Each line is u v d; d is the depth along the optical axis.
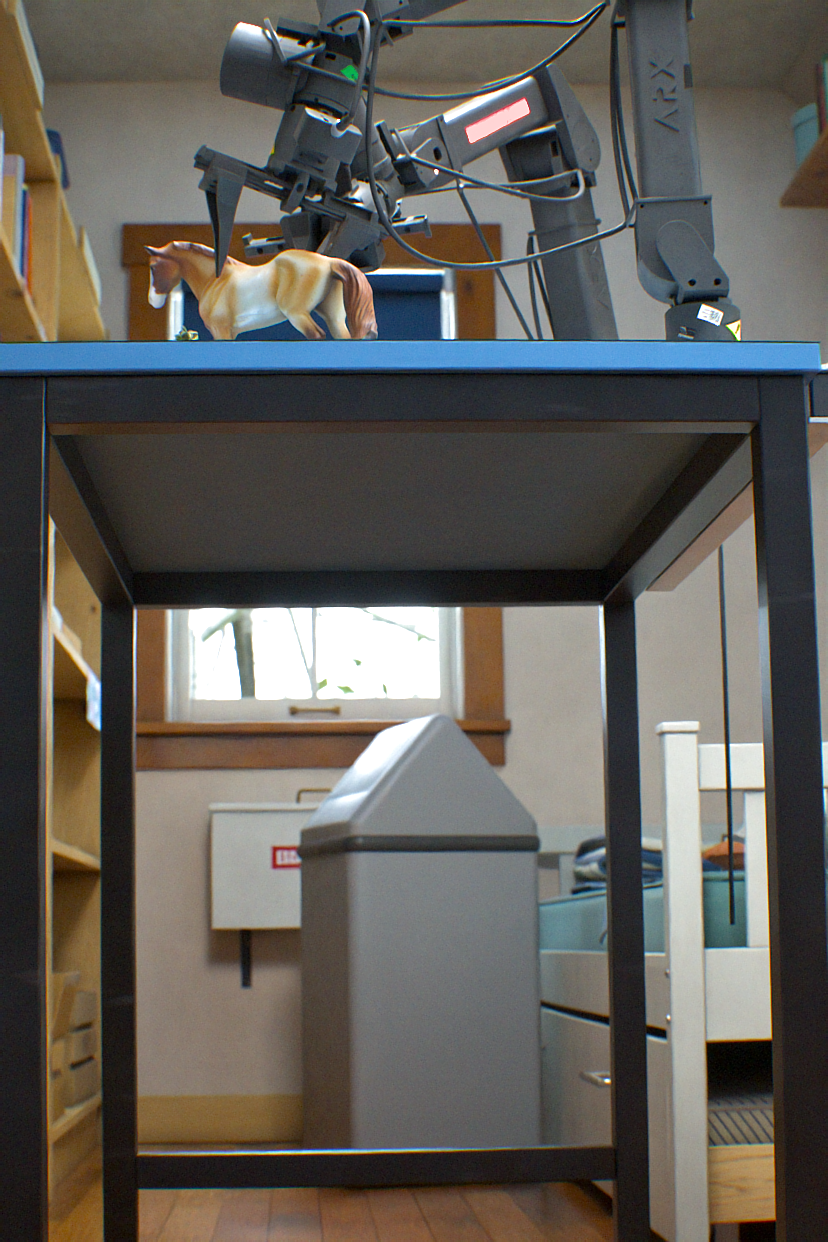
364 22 1.629
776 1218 1.451
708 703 4.845
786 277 5.015
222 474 1.812
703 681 4.853
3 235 3.052
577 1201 3.479
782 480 1.501
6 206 3.377
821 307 5.009
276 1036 4.673
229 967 4.691
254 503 1.934
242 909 4.544
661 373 1.509
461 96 1.725
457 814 3.854
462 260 4.950
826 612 4.895
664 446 1.735
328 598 2.286
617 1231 2.201
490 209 4.997
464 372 1.500
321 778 4.768
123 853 2.233
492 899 3.851
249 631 4.903
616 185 5.025
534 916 3.875
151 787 4.742
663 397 1.506
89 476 1.798
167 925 4.697
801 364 1.505
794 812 1.465
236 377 1.491
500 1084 3.803
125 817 2.238
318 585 2.288
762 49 4.849
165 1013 4.667
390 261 4.940
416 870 3.812
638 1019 2.235
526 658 4.837
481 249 4.957
